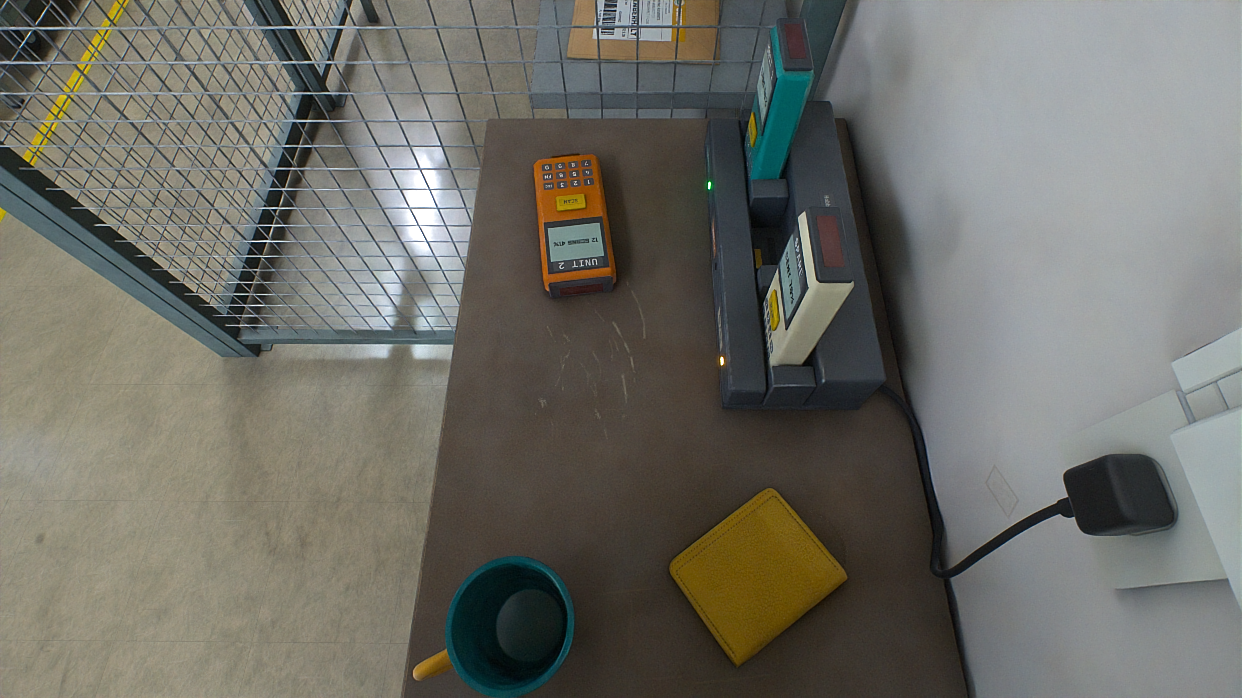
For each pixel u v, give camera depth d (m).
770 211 0.606
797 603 0.464
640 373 0.572
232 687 1.246
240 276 1.595
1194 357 0.192
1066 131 0.363
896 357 0.581
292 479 1.438
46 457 1.467
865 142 0.676
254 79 2.049
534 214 0.657
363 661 1.265
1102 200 0.335
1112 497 0.287
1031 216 0.395
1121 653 0.321
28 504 1.416
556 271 0.585
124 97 2.015
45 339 1.611
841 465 0.531
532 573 0.443
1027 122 0.399
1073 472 0.313
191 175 1.861
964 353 0.474
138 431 1.494
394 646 1.278
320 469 1.448
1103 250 0.334
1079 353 0.352
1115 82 0.326
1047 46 0.380
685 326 0.594
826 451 0.537
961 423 0.478
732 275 0.561
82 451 1.473
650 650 0.468
